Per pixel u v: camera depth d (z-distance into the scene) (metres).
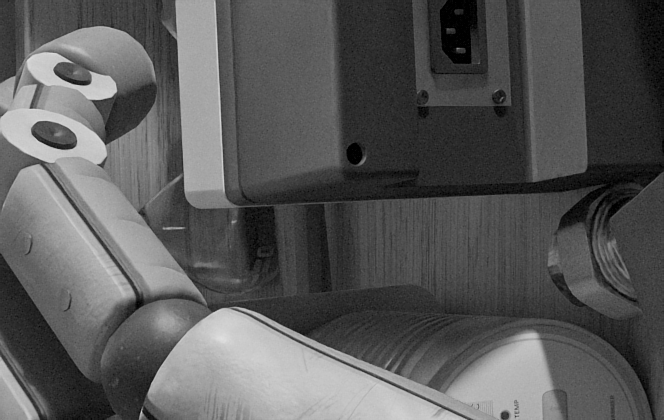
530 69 0.646
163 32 1.021
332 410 0.150
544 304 0.752
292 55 0.597
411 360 0.689
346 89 0.579
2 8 1.019
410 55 0.588
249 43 0.619
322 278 0.875
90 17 0.999
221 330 0.155
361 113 0.582
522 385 0.680
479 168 0.641
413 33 0.588
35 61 0.194
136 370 0.157
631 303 0.654
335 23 0.576
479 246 0.791
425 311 0.811
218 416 0.152
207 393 0.152
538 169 0.648
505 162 0.646
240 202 0.641
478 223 0.790
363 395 0.151
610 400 0.690
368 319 0.754
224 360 0.153
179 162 1.038
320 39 0.581
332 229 0.902
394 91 0.587
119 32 0.205
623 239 0.602
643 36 0.630
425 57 0.627
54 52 0.198
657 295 0.589
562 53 0.629
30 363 0.176
